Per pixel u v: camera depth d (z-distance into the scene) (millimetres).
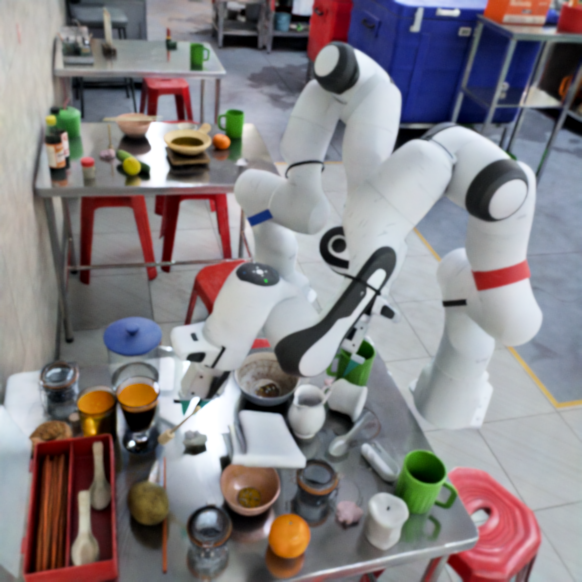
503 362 2715
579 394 2595
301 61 6266
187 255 3147
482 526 1508
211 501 1149
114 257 3065
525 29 3532
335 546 1100
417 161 901
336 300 921
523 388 2590
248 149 2492
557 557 1956
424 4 3723
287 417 1338
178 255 3139
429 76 4037
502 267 1092
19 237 1716
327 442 1293
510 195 900
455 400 1322
